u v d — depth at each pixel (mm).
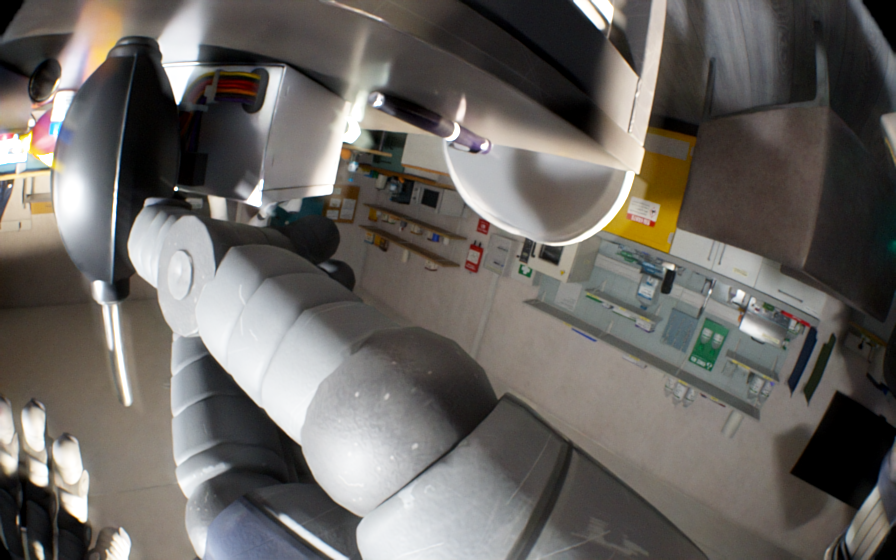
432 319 4461
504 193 804
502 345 3763
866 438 1237
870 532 80
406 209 4702
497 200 824
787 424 1867
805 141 579
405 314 4807
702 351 2399
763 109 763
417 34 87
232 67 135
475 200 859
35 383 1600
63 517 75
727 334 2262
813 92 776
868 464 1153
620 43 194
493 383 3742
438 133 222
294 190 186
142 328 2897
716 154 1002
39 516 64
